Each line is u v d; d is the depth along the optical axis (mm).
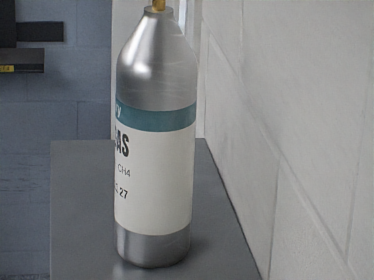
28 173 3344
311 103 722
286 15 795
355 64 614
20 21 3113
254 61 927
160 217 879
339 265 657
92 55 3213
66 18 3145
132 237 893
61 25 3134
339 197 654
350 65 625
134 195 874
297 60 762
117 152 880
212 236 973
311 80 721
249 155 957
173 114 842
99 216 1003
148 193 868
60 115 3278
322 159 694
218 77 1133
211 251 943
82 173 1105
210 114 1197
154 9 840
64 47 3185
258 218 919
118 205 898
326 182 685
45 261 3497
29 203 3393
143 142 849
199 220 1006
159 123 841
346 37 632
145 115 839
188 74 840
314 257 720
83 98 3268
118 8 3051
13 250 3455
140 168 860
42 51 3108
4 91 3206
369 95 588
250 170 953
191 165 889
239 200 1014
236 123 1024
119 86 852
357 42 609
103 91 3272
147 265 900
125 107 849
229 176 1071
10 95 3215
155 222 880
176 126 849
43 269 3509
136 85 832
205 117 1237
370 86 585
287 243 805
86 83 3249
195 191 1075
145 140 848
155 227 883
